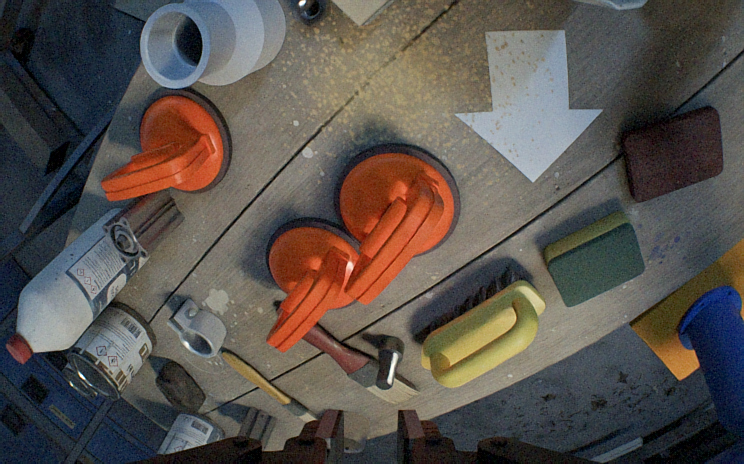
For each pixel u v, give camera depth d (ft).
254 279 1.632
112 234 1.348
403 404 1.857
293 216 1.431
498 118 1.099
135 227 1.317
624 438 5.764
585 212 1.175
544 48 0.962
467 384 1.692
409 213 0.978
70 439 5.975
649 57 0.879
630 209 1.126
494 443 0.327
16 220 6.391
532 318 1.169
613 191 1.114
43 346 1.110
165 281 1.787
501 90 1.055
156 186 1.094
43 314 1.101
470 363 1.245
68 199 3.657
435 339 1.423
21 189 5.849
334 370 1.821
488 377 1.643
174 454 0.293
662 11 0.794
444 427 6.328
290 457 0.283
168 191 1.497
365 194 1.230
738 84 0.798
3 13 3.113
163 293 1.839
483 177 1.205
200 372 2.130
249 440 0.354
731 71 0.789
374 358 1.700
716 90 0.842
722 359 1.149
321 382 1.894
